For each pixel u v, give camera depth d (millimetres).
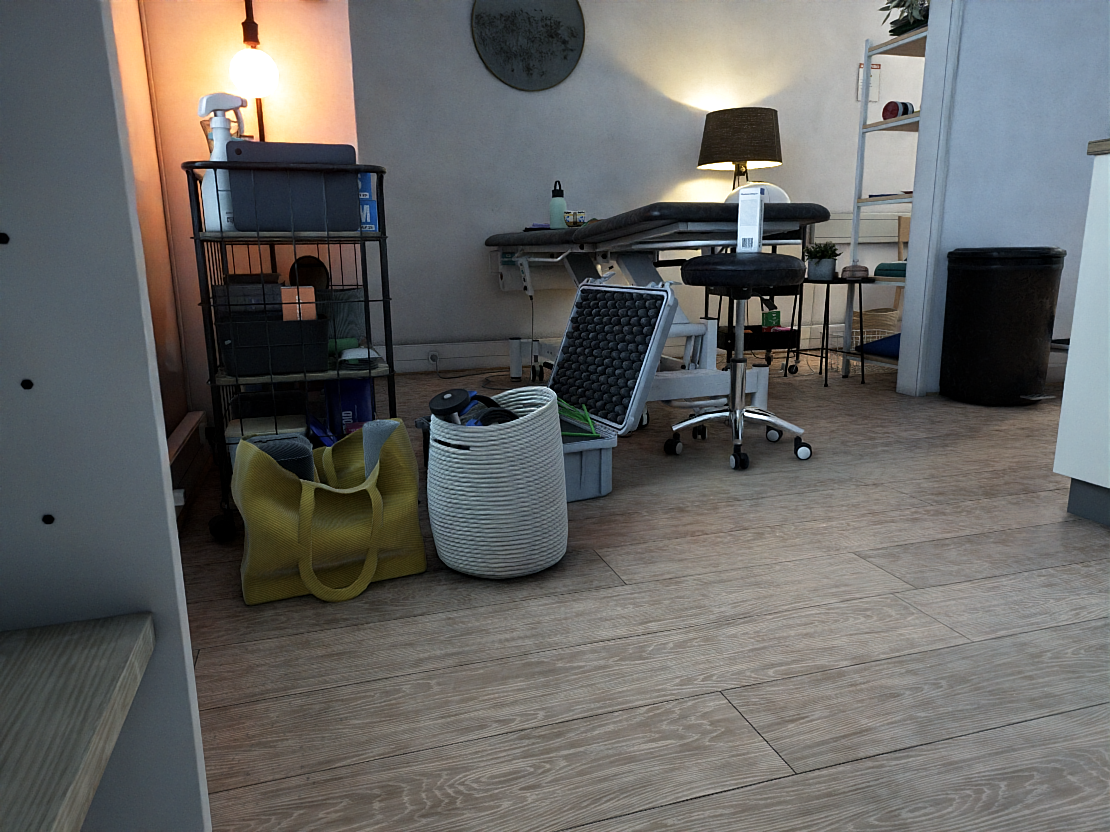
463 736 1041
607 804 911
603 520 1860
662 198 4402
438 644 1284
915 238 3267
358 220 1621
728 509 1927
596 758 992
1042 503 1947
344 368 1696
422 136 3952
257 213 1557
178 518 1880
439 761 991
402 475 1529
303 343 1639
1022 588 1469
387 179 3943
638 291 2123
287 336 1624
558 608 1407
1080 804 907
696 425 2433
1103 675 1174
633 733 1042
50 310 345
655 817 889
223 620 1380
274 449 1435
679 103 4322
